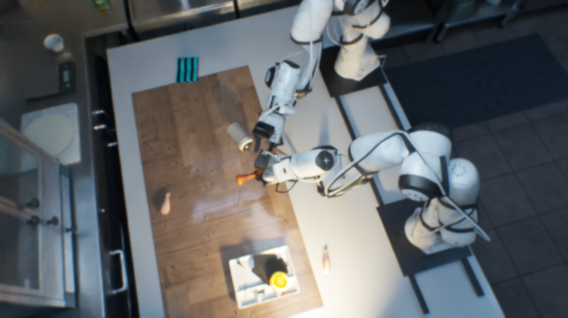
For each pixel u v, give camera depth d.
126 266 1.708
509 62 2.838
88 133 1.660
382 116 1.791
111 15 1.980
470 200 1.042
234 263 1.506
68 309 1.346
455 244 1.177
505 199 2.410
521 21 3.006
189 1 2.067
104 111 1.831
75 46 1.861
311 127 1.774
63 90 1.732
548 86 2.745
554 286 2.192
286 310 1.449
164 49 1.980
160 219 1.605
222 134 1.767
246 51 1.965
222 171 1.690
